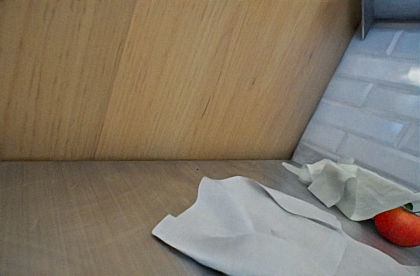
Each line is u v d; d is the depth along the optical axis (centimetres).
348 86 56.1
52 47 14.9
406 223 26.8
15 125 15.3
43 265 9.6
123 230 13.3
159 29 19.6
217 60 26.3
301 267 12.8
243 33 27.4
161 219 15.7
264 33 30.3
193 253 12.8
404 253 27.1
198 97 26.8
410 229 26.5
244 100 34.1
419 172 44.9
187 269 12.3
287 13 32.1
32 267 9.4
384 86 50.9
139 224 14.3
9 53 13.6
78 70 16.6
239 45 27.8
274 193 26.6
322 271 14.1
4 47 13.3
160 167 24.1
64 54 15.5
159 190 19.4
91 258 10.8
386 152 49.0
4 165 14.8
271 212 23.0
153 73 21.1
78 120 18.1
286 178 40.6
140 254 12.1
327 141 58.2
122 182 18.3
